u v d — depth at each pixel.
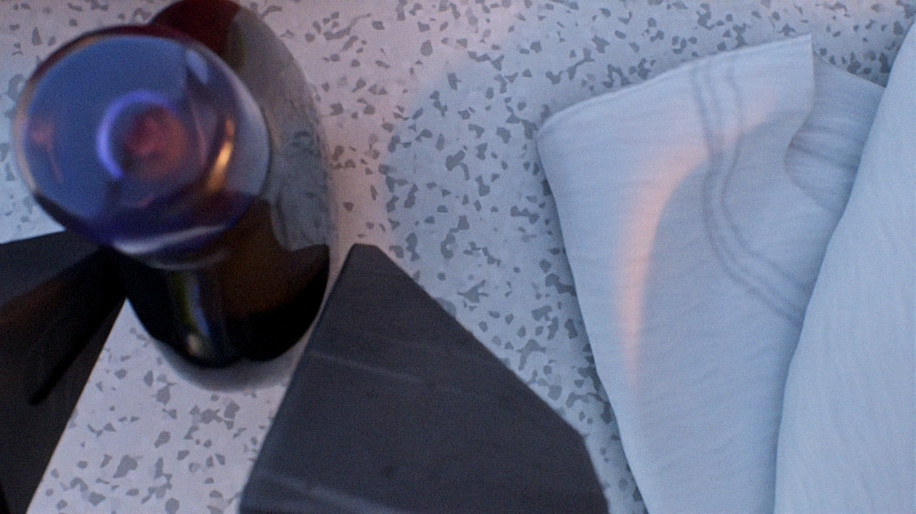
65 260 0.080
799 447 0.119
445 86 0.136
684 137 0.121
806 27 0.145
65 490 0.123
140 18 0.131
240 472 0.126
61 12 0.130
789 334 0.134
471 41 0.138
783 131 0.127
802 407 0.120
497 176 0.136
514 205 0.136
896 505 0.113
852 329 0.116
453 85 0.136
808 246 0.133
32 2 0.129
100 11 0.131
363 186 0.133
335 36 0.135
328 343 0.067
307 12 0.135
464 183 0.135
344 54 0.135
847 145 0.138
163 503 0.124
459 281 0.133
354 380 0.061
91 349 0.084
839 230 0.124
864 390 0.114
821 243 0.133
